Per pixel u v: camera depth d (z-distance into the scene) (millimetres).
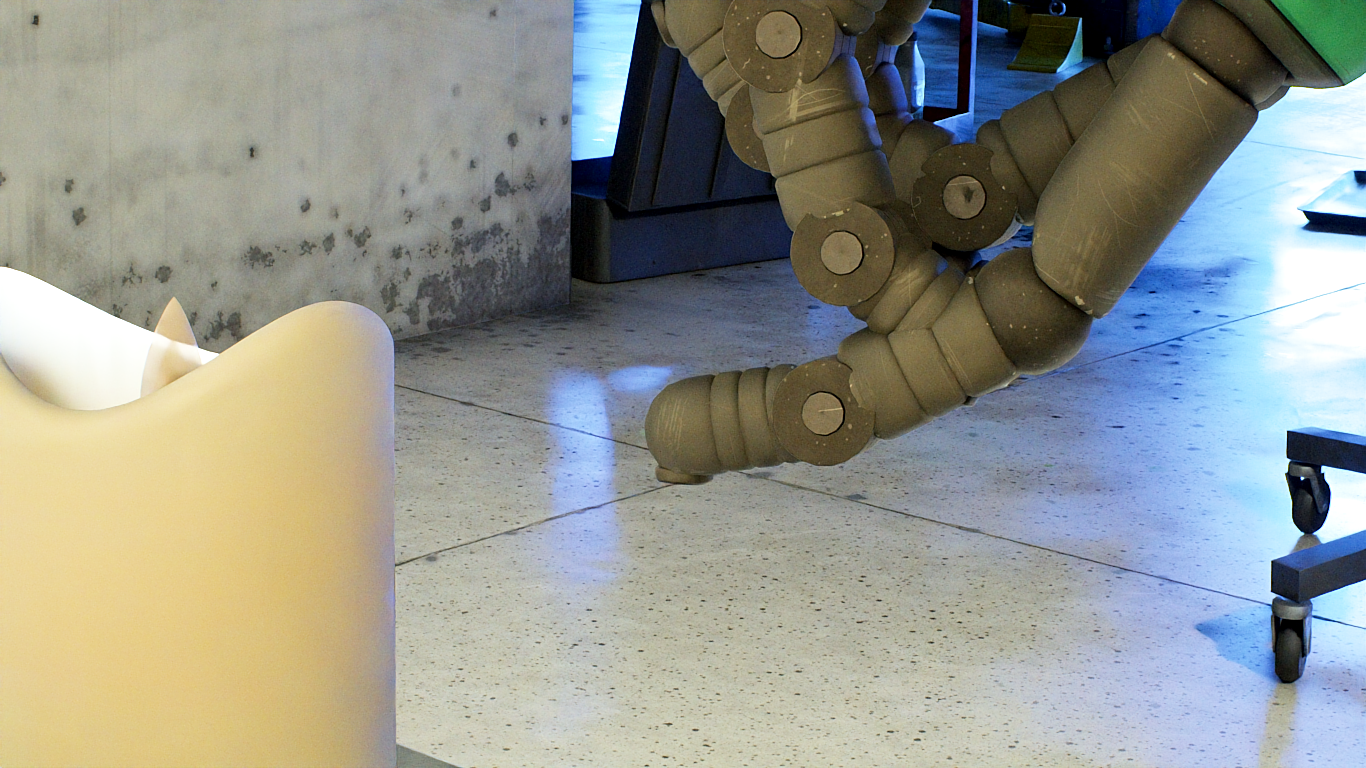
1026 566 3456
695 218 5086
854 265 433
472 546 3482
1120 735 2900
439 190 4551
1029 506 3709
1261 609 3309
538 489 3732
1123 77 428
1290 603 3013
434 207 4549
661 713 2937
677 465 444
